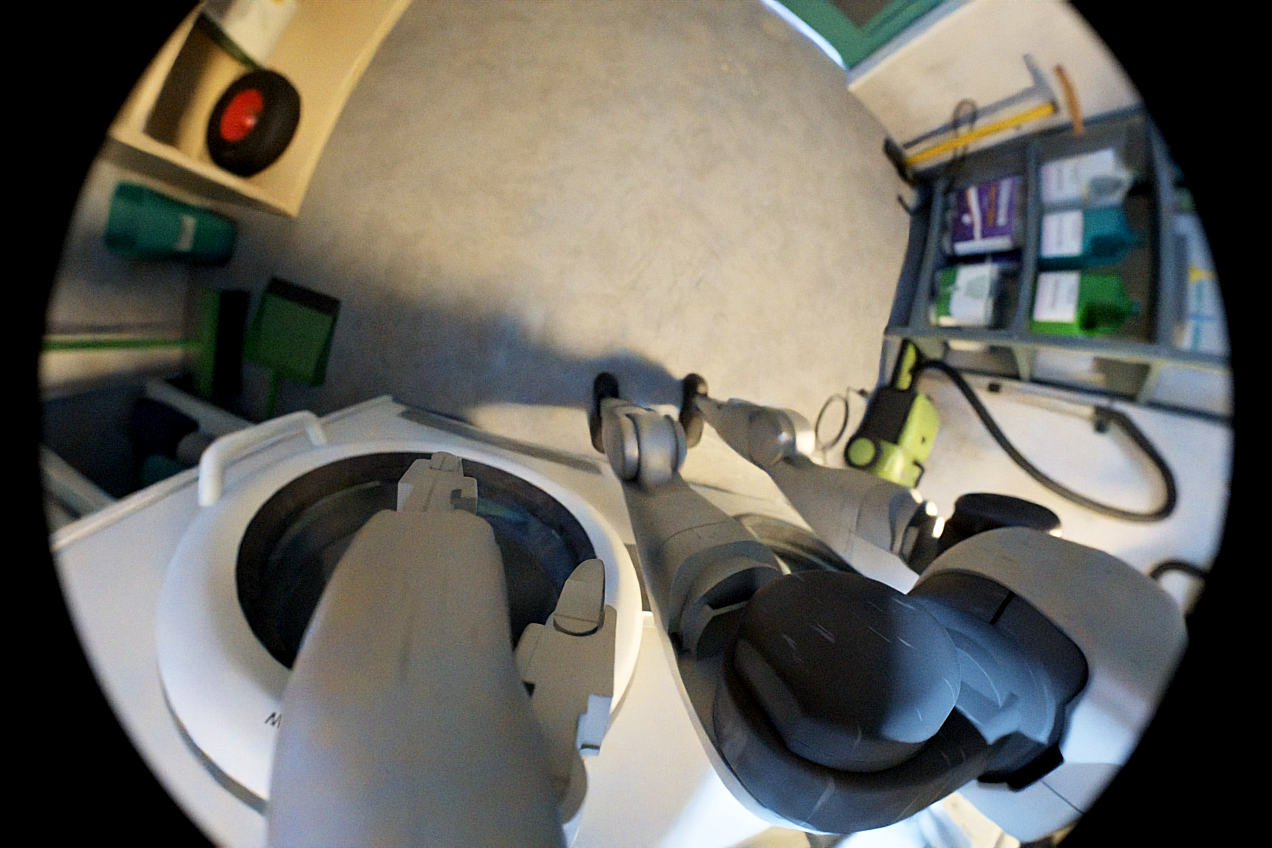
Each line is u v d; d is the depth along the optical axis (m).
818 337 0.823
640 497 0.281
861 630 0.078
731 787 0.076
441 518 0.059
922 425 0.775
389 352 0.550
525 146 0.508
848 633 0.078
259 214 0.359
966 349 0.773
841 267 0.784
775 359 0.800
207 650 0.052
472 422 0.640
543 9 0.394
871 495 0.246
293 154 0.314
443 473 0.098
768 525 0.584
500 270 0.574
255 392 0.458
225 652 0.058
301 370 0.489
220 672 0.050
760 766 0.063
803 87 0.595
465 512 0.078
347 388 0.538
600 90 0.502
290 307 0.446
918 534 0.196
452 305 0.565
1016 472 0.574
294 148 0.310
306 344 0.480
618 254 0.627
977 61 0.294
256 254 0.383
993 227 0.549
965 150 0.523
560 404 0.683
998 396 0.673
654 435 0.331
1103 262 0.271
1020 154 0.428
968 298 0.644
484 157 0.493
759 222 0.685
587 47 0.457
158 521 0.088
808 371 0.843
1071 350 0.340
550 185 0.548
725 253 0.686
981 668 0.054
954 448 0.799
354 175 0.418
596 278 0.630
